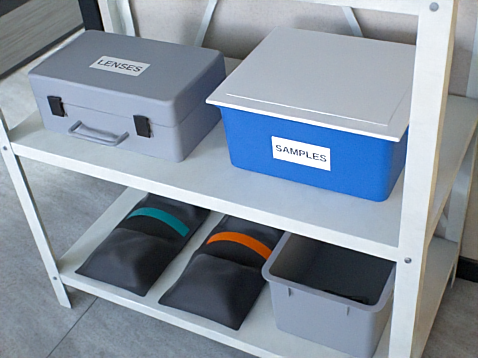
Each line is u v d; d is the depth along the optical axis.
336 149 1.023
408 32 1.265
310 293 1.196
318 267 1.468
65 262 1.563
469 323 1.461
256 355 1.338
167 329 1.529
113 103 1.171
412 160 0.865
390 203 1.053
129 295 1.462
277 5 1.366
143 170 1.185
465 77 1.264
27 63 2.657
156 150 1.193
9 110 2.379
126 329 1.540
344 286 1.417
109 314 1.581
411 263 0.976
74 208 1.907
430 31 0.747
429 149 0.842
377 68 1.096
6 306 1.633
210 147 1.220
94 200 1.927
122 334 1.530
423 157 0.854
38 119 1.356
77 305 1.613
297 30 1.235
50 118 1.286
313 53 1.157
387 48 1.146
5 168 2.097
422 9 0.736
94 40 1.324
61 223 1.861
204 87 1.196
